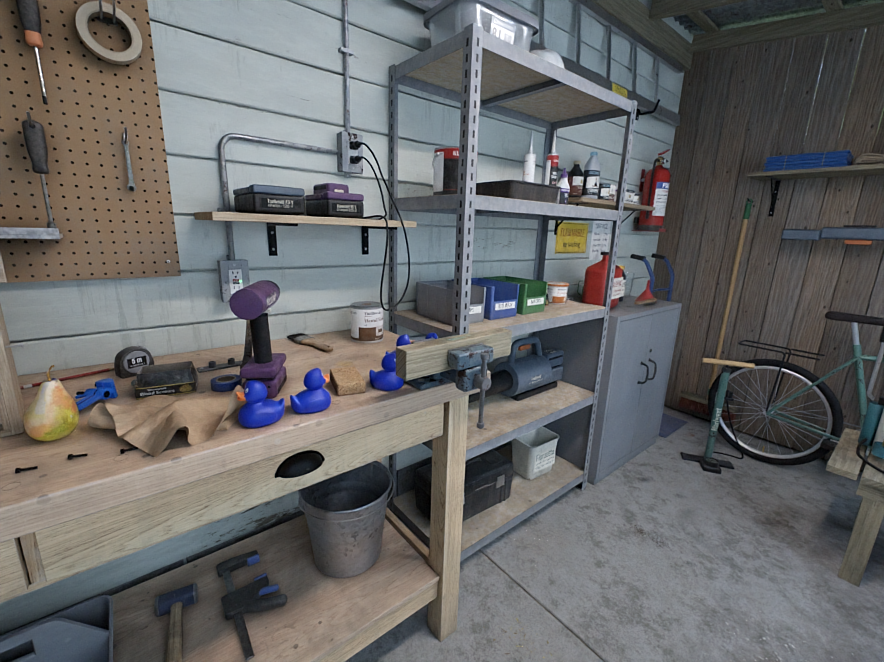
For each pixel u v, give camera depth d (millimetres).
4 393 671
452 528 1186
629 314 1934
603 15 1986
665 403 3049
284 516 1467
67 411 671
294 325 1345
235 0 1064
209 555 1261
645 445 2418
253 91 1132
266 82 1148
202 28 1032
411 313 1550
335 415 804
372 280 1499
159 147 1006
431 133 1532
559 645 1271
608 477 2160
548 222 2029
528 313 1611
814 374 2366
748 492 2075
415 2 1318
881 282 2113
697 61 2616
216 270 1179
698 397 2802
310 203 1208
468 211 1177
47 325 961
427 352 841
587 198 1926
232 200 1154
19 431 692
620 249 2626
